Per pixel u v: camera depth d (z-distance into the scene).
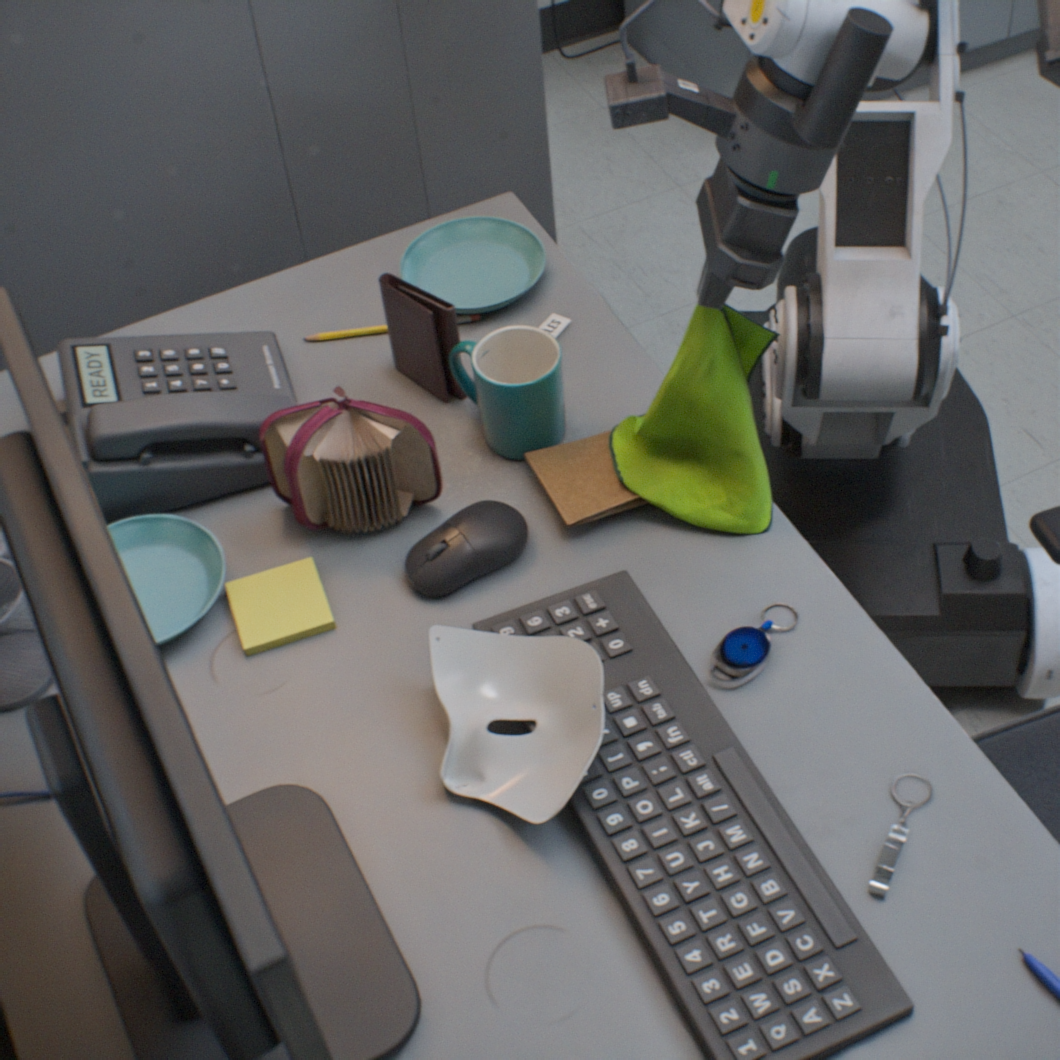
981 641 2.006
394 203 1.898
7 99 1.587
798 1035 1.037
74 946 1.114
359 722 1.241
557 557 1.350
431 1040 1.060
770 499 1.377
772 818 1.152
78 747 0.788
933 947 1.094
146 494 1.370
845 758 1.203
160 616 1.314
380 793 1.195
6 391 1.519
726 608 1.307
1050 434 2.474
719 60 2.954
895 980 1.067
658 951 1.078
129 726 0.780
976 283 2.730
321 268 1.629
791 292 1.756
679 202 2.913
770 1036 1.033
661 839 1.137
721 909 1.102
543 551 1.356
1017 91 3.132
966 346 2.620
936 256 2.783
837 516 2.143
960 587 1.996
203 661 1.286
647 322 2.686
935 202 2.890
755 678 1.257
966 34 3.053
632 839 1.137
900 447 2.228
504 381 1.448
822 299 1.724
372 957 1.086
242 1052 0.840
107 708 0.787
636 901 1.105
